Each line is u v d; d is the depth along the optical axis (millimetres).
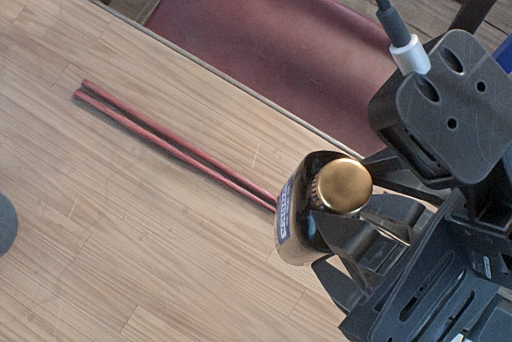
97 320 657
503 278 313
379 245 342
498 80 264
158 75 701
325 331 655
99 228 673
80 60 705
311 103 961
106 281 664
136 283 664
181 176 683
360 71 970
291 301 661
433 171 269
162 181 682
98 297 661
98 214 676
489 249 301
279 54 974
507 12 1463
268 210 677
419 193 397
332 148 688
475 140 258
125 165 685
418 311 314
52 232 673
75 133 691
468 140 257
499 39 1451
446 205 313
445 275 319
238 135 690
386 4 241
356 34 980
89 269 666
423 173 276
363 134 953
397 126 262
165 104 696
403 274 306
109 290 662
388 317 303
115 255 669
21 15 715
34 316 658
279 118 693
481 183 277
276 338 654
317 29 981
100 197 679
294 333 655
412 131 252
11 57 706
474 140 258
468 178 256
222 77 701
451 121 258
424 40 1450
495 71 264
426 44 270
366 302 323
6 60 705
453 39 260
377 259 336
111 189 680
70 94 698
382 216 526
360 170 400
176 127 692
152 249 670
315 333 655
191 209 677
